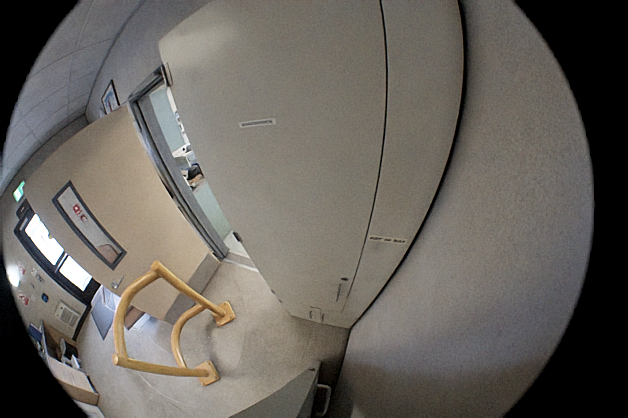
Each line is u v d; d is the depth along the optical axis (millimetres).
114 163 782
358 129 247
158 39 456
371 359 420
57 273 785
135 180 976
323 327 1355
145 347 1092
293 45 185
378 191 309
